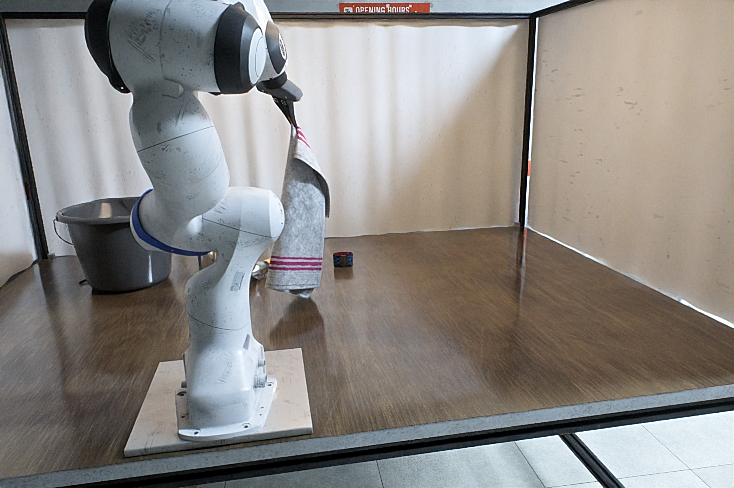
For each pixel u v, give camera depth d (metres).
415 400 0.989
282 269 1.372
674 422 2.375
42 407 0.997
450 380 1.056
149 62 0.638
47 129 1.880
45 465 0.836
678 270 1.440
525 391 1.010
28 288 1.650
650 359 1.118
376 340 1.237
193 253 0.917
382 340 1.237
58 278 1.738
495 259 1.822
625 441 2.255
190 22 0.624
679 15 1.361
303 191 1.356
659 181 1.471
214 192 0.775
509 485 2.018
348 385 1.047
